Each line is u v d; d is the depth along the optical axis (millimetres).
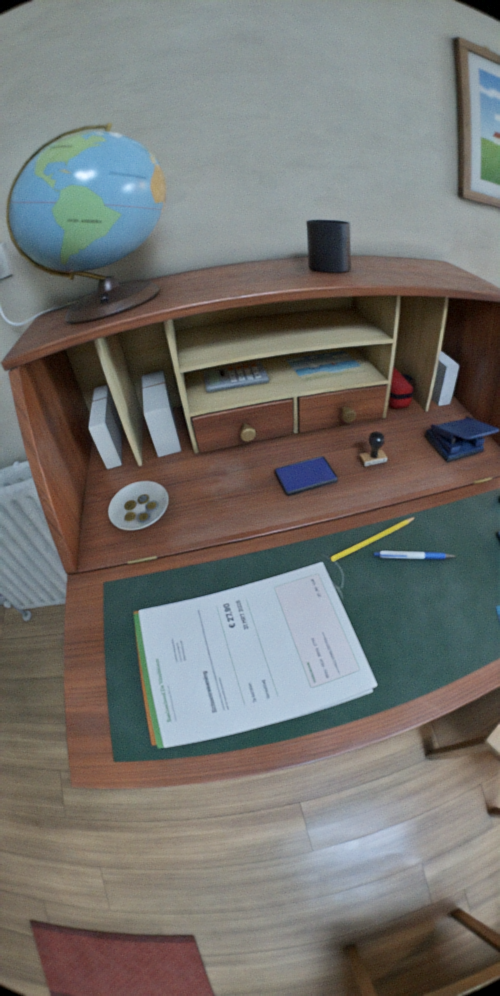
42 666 1216
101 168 311
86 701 448
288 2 196
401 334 800
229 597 543
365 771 893
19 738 1004
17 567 1048
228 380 741
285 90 378
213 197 559
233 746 400
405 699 412
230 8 207
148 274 661
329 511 637
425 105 382
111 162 313
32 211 325
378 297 643
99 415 708
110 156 308
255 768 378
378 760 911
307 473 687
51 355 632
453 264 719
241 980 374
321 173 538
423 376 765
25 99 280
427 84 335
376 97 383
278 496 671
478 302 622
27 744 991
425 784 817
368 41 265
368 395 734
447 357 759
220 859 729
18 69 219
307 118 433
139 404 863
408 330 763
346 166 525
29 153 380
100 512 688
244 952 462
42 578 1116
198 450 776
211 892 640
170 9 194
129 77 310
